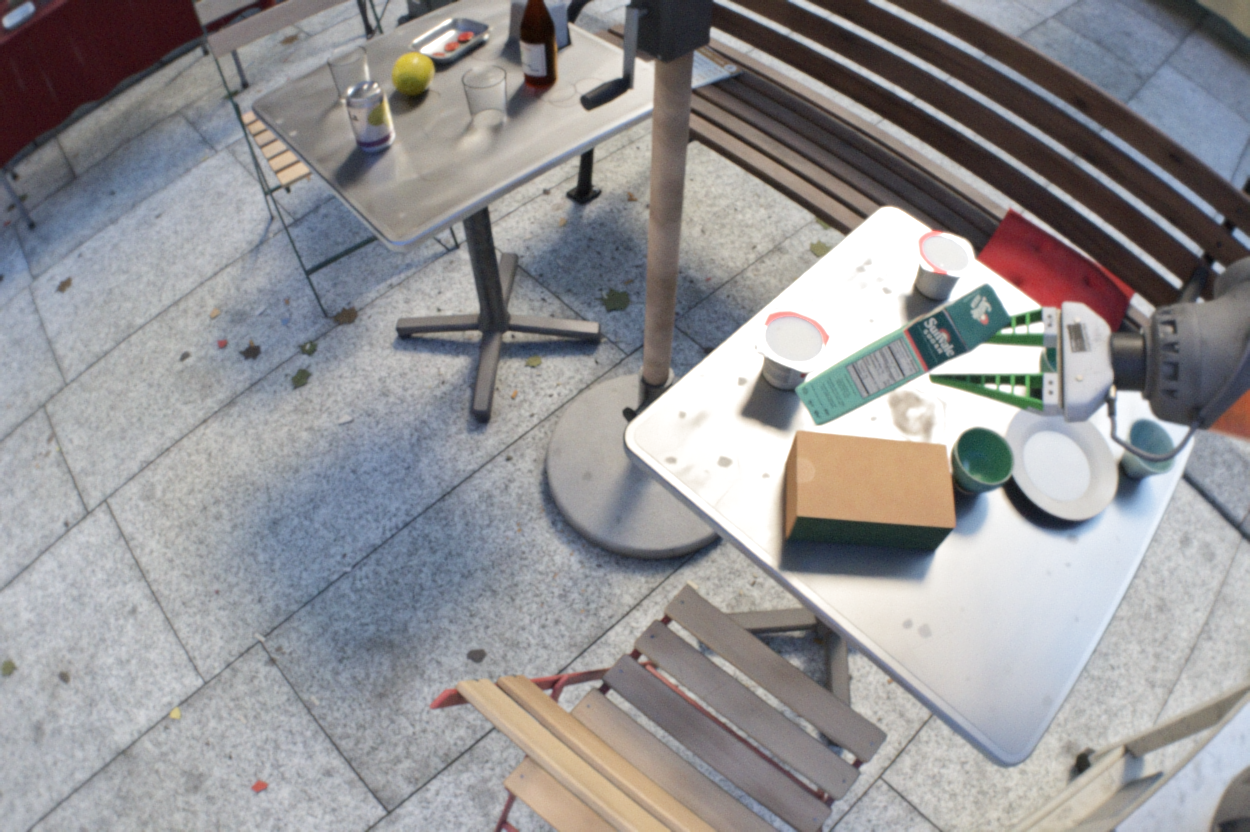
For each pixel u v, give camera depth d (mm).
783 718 1030
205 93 2634
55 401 1868
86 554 1629
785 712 1467
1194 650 1476
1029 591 824
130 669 1487
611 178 2255
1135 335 550
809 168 1616
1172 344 508
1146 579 1579
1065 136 1346
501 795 1386
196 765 1387
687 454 923
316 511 1699
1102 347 565
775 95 1775
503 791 1391
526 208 2190
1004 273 1406
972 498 889
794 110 1752
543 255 2090
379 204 1156
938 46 1454
